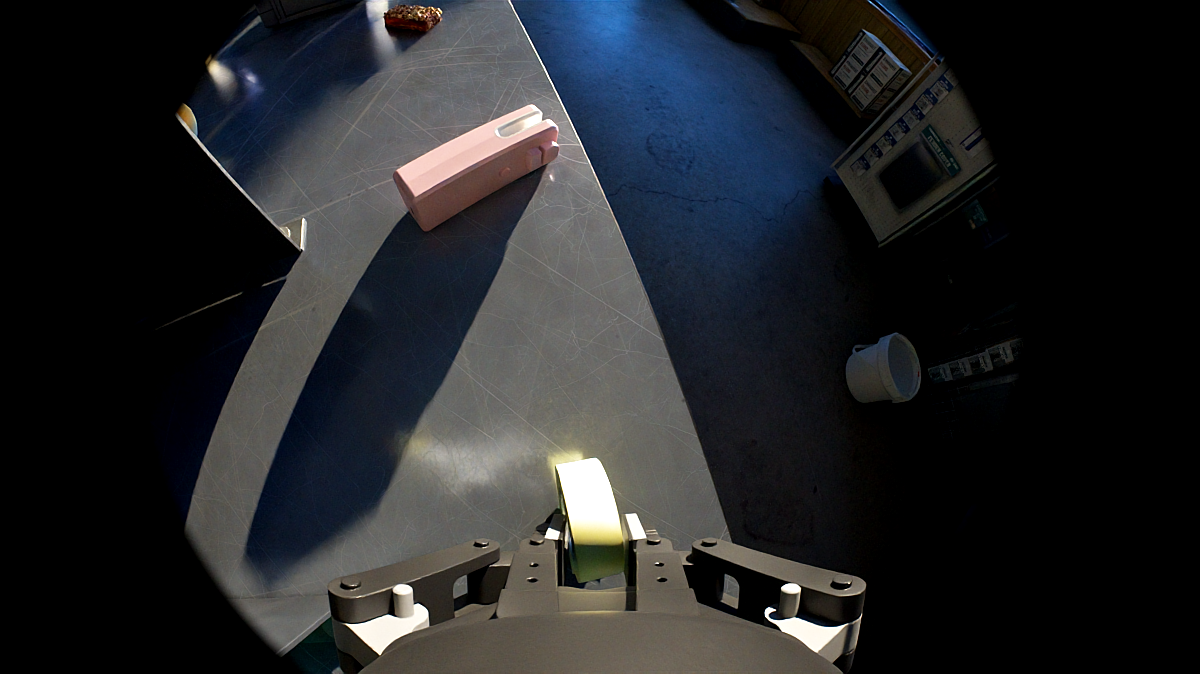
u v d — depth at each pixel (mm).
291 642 74
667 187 1553
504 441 175
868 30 1686
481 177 200
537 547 100
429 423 172
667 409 193
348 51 267
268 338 170
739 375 1290
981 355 887
